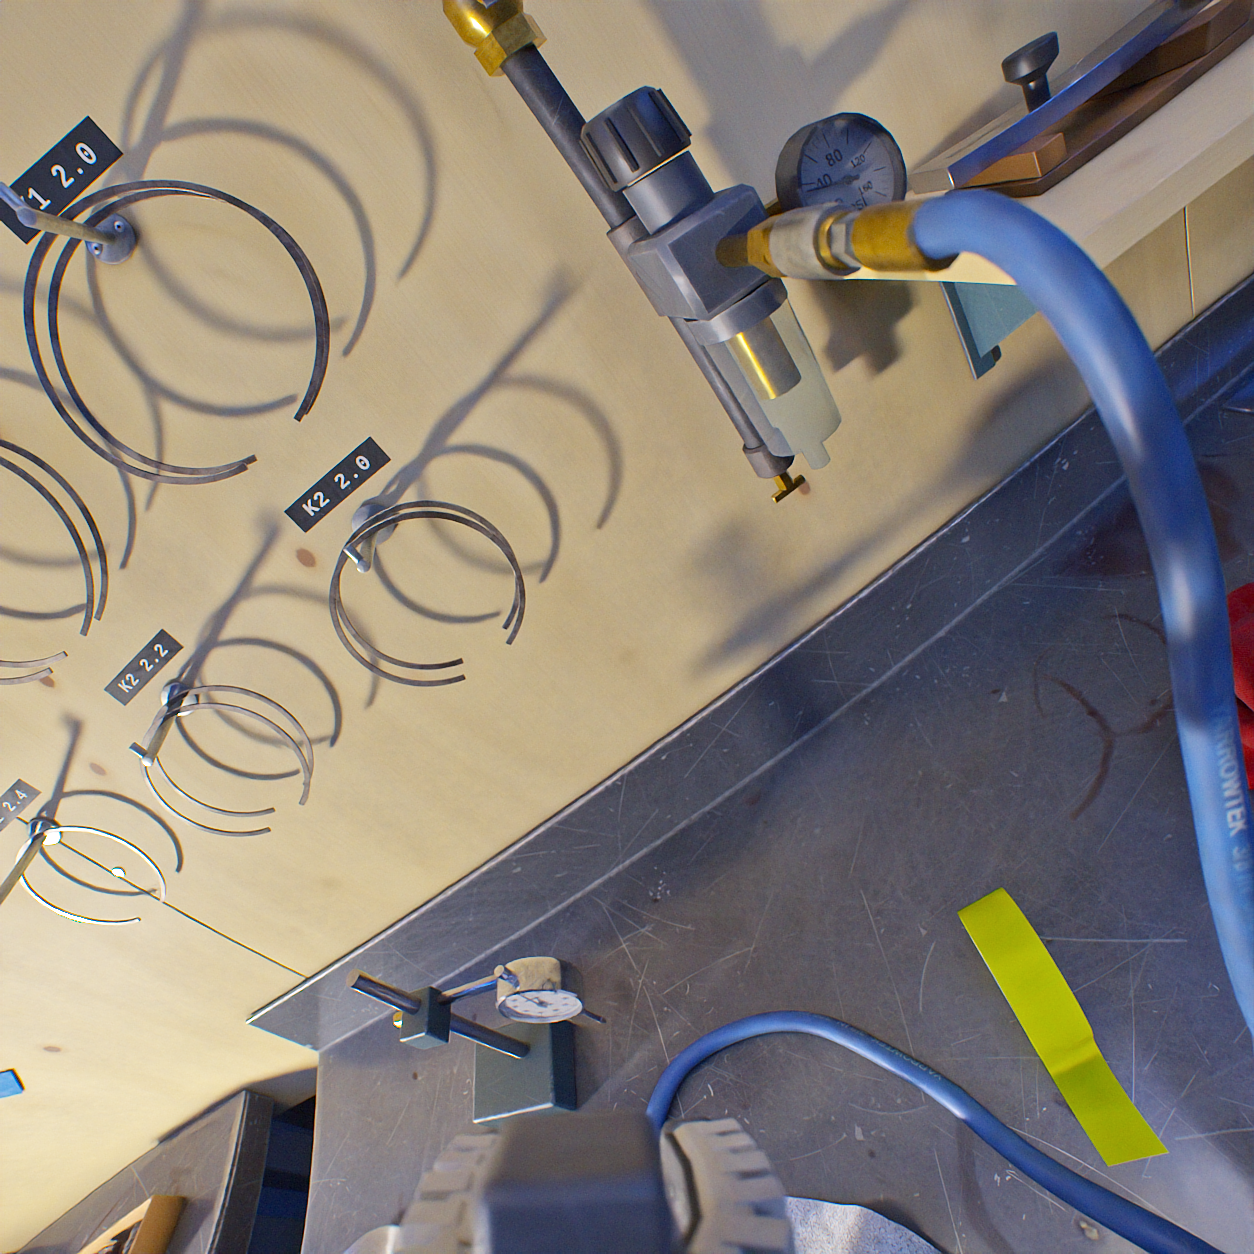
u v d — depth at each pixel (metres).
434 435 0.393
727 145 0.357
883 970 0.406
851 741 0.559
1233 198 0.469
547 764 0.534
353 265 0.335
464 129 0.317
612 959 0.534
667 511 0.461
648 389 0.417
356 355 0.358
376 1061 0.580
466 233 0.345
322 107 0.291
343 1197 0.479
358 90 0.292
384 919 0.567
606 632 0.492
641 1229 0.059
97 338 0.307
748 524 0.484
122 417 0.331
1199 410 0.561
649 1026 0.469
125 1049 0.564
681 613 0.503
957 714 0.515
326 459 0.380
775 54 0.336
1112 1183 0.262
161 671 0.406
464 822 0.538
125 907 0.483
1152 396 0.110
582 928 0.576
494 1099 0.453
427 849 0.541
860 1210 0.288
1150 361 0.109
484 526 0.429
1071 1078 0.290
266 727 0.448
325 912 0.545
